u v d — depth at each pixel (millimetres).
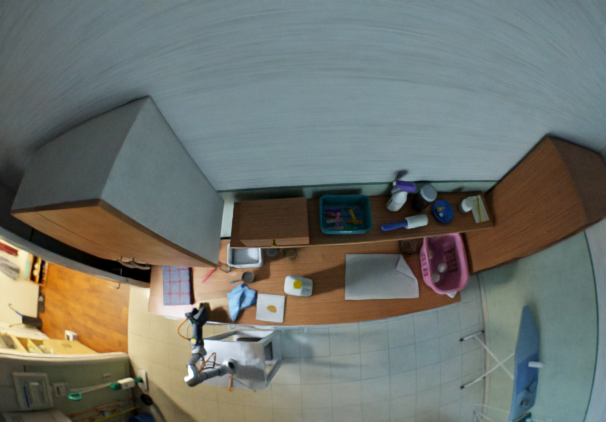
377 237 906
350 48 381
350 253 1376
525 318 1035
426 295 1221
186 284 1279
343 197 922
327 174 825
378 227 926
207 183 804
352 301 1240
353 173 824
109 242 522
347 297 1247
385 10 295
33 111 294
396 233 910
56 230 436
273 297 1260
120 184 352
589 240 637
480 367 1533
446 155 716
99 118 418
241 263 1295
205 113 519
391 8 289
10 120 248
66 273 2088
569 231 431
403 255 1352
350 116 564
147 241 489
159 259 716
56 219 345
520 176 719
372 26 331
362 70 431
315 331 1924
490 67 362
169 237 532
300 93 491
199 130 573
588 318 486
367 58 402
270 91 480
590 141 469
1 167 396
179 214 595
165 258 690
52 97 300
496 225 909
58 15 127
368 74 440
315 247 1402
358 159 744
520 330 1003
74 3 133
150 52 325
